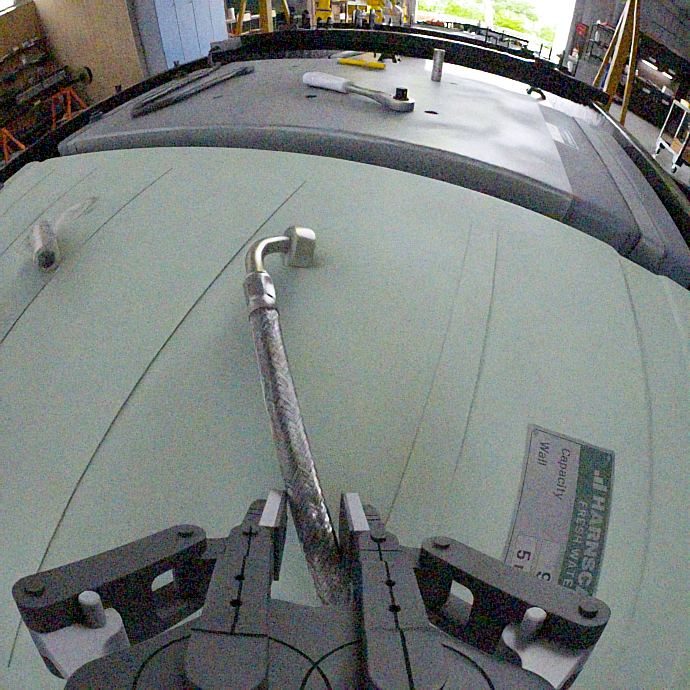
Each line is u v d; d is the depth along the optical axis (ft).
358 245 0.776
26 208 1.080
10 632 0.259
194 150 1.153
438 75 1.776
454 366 0.593
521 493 0.467
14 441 0.488
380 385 0.578
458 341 0.623
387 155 1.158
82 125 2.056
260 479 0.489
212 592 0.169
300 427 0.445
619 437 0.506
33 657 0.249
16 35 5.148
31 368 0.590
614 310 0.685
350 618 0.180
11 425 0.507
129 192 0.986
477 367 0.592
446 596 0.263
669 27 7.459
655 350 0.634
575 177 1.102
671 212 1.137
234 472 0.494
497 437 0.523
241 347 0.620
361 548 0.276
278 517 0.337
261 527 0.302
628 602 0.330
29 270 0.794
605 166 1.289
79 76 7.143
